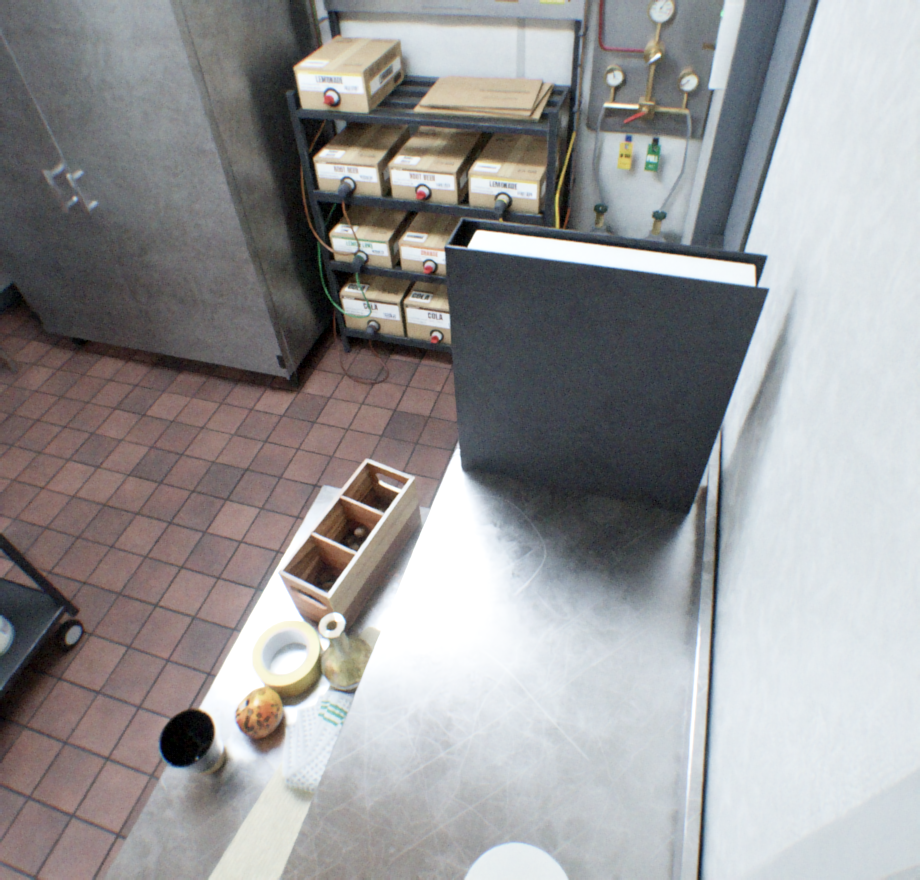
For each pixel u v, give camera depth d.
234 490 2.551
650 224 2.667
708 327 0.516
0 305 3.445
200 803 0.967
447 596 0.634
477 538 0.679
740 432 0.632
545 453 0.685
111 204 2.344
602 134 2.463
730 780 0.426
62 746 1.897
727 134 1.622
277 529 2.413
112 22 1.827
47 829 1.742
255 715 0.987
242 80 2.094
